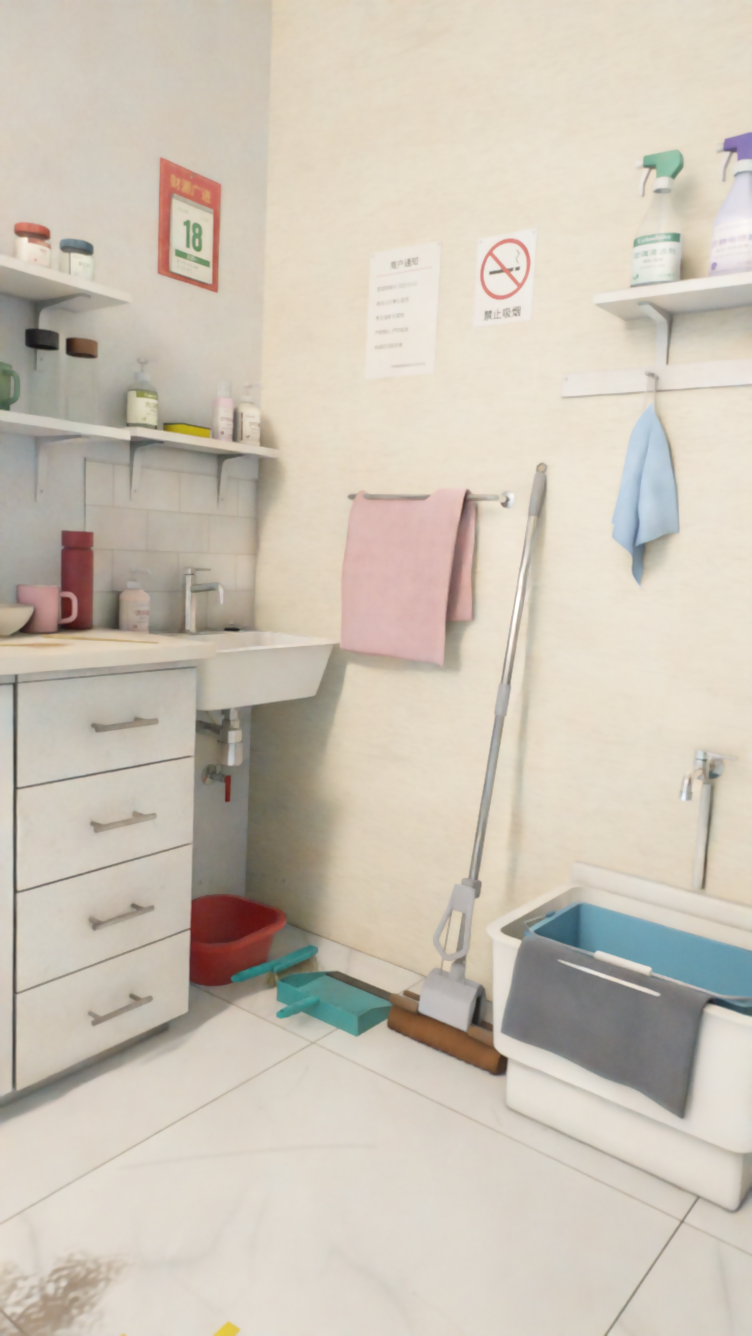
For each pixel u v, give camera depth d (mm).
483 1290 1370
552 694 2084
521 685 2130
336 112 2337
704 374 1821
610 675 1997
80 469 2152
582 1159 1676
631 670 1967
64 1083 1829
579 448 2003
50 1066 1749
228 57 2349
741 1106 1490
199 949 2192
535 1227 1502
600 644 2006
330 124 2351
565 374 1998
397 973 2367
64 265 1945
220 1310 1312
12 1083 1706
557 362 2021
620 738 1993
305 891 2593
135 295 2214
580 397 1994
